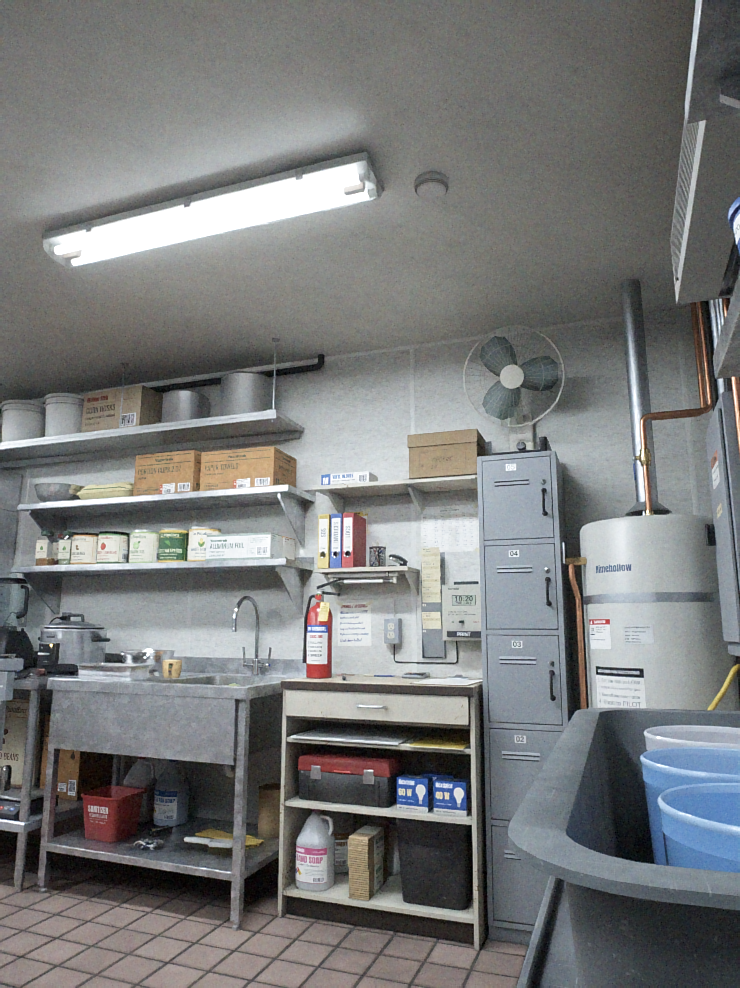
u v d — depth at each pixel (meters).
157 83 1.761
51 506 3.622
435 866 2.500
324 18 1.569
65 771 3.305
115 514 3.830
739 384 1.972
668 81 1.741
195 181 2.157
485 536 2.712
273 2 1.528
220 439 3.666
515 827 0.272
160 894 2.838
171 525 3.701
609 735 0.662
